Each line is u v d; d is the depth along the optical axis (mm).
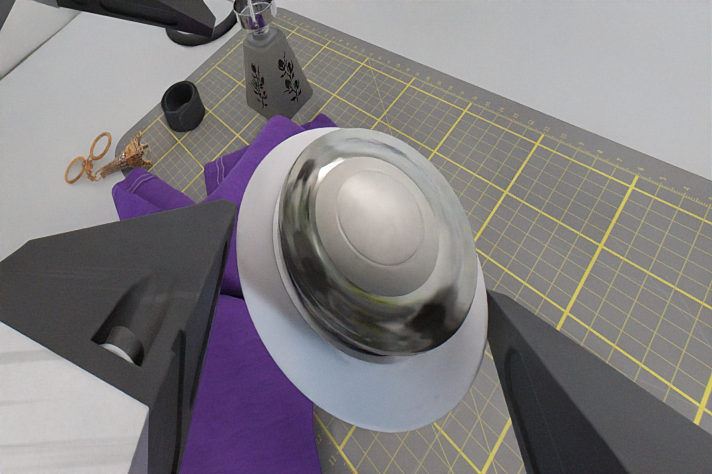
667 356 212
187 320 59
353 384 72
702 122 282
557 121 317
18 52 765
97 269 66
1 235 460
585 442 54
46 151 539
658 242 245
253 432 220
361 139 61
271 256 81
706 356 207
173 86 483
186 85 479
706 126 280
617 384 62
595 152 292
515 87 353
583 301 239
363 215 50
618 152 286
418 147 344
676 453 52
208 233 85
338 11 517
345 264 51
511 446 210
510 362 74
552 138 309
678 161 272
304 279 56
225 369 254
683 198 255
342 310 52
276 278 79
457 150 330
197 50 573
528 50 374
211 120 460
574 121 314
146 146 462
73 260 68
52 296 58
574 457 56
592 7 381
